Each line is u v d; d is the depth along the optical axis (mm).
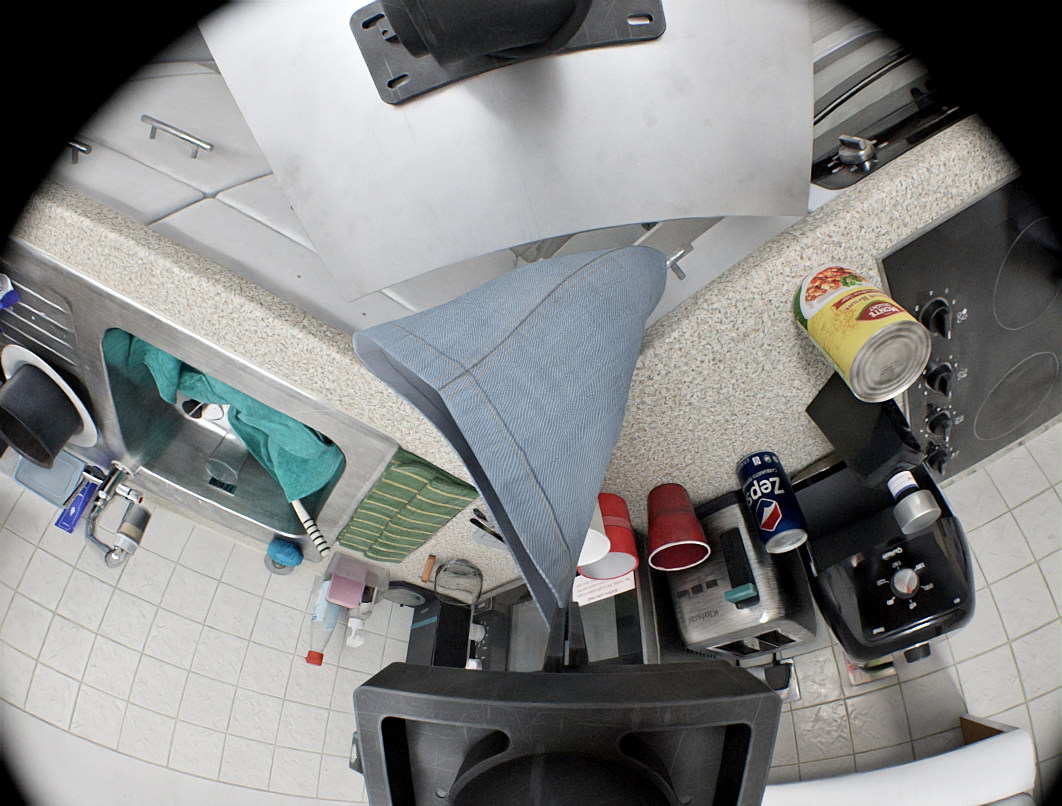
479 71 136
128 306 228
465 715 73
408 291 476
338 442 422
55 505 385
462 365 212
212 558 622
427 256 255
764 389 339
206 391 422
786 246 225
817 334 233
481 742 84
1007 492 337
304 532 633
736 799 66
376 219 225
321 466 589
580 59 133
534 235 242
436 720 73
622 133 174
